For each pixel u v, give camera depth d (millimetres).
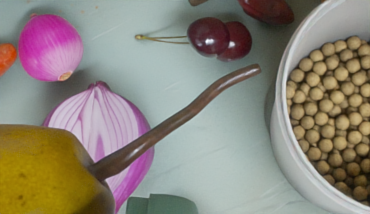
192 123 472
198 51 435
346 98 445
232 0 484
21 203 105
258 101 473
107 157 116
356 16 418
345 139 436
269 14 464
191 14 484
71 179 110
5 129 114
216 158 468
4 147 109
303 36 384
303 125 438
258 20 476
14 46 486
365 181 433
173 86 477
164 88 477
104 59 482
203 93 118
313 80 440
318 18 385
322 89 447
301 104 448
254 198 463
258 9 466
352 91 440
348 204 365
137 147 114
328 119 443
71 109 428
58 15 463
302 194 454
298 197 462
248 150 468
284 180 464
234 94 474
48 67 451
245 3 467
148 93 477
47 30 449
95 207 112
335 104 444
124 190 420
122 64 481
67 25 455
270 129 463
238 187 465
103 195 115
